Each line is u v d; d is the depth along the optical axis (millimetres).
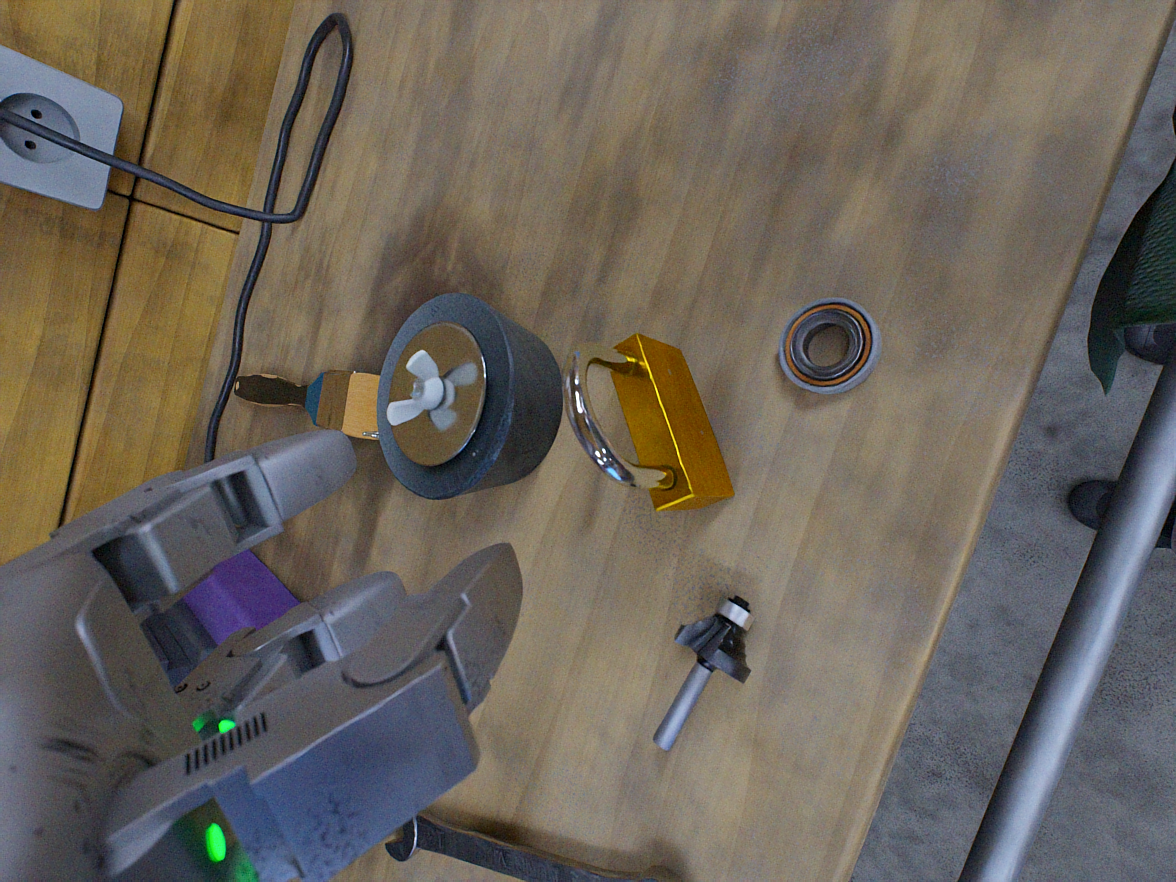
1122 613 188
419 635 123
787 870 191
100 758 98
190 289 495
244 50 476
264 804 102
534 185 293
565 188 281
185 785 98
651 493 197
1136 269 202
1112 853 776
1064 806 809
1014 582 866
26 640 102
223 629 348
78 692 103
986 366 173
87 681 106
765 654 203
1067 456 845
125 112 434
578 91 282
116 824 94
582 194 274
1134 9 161
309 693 113
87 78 414
